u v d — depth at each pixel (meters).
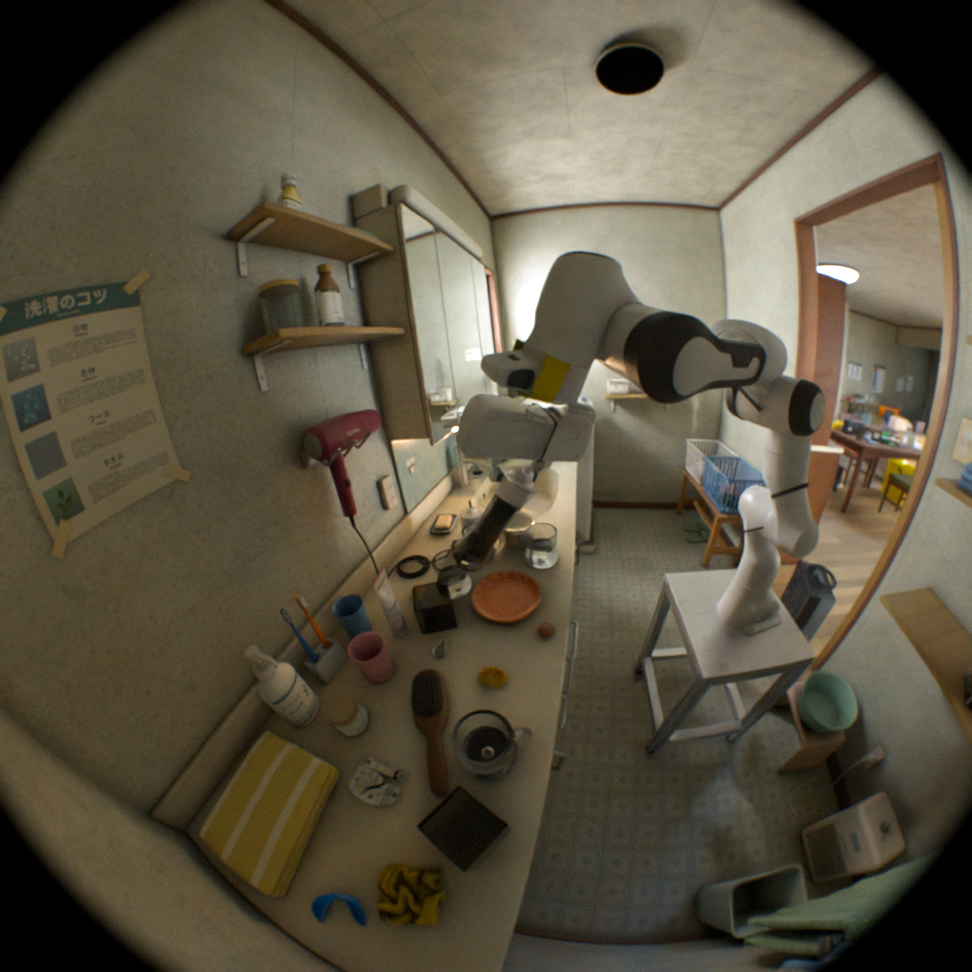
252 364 0.419
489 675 0.478
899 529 0.485
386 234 0.581
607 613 1.499
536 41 0.310
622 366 0.306
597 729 0.952
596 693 1.099
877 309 1.832
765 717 0.757
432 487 1.111
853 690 0.493
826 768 0.448
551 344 0.307
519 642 0.563
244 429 0.421
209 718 0.303
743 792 0.548
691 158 0.801
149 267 0.201
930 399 1.969
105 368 0.184
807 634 0.959
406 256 0.603
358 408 0.717
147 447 0.260
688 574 0.896
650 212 1.411
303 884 0.163
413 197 0.562
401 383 0.759
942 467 0.273
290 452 0.525
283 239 0.381
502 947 0.115
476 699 0.458
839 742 0.419
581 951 0.213
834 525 1.644
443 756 0.357
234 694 0.361
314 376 0.567
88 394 0.168
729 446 1.795
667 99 0.467
